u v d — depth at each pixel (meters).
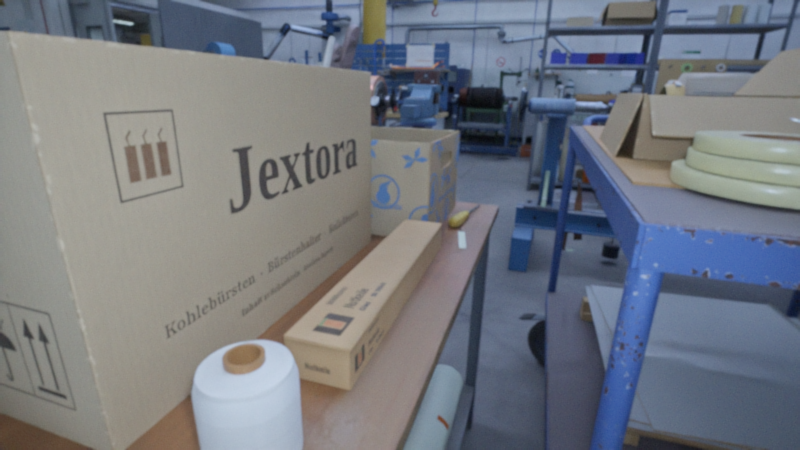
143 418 0.367
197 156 0.391
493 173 5.491
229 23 5.532
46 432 0.369
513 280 2.388
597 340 1.308
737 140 0.450
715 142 0.474
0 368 0.363
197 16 5.022
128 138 0.323
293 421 0.309
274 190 0.514
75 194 0.290
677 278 2.460
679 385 0.993
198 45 5.089
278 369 0.302
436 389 1.136
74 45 0.278
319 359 0.429
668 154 0.686
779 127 0.573
